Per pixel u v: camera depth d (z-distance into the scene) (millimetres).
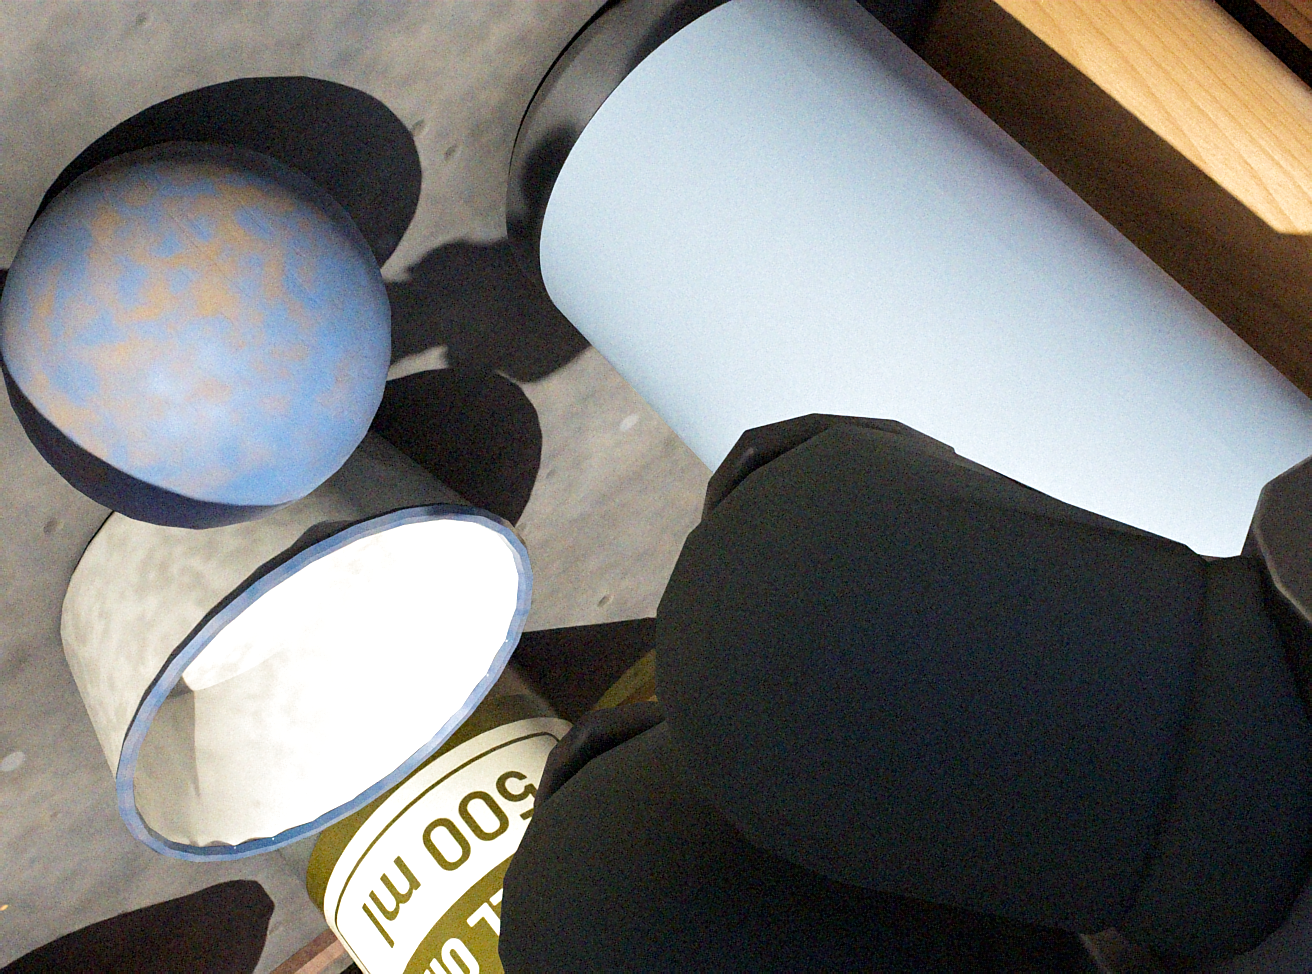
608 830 106
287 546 470
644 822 105
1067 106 522
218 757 533
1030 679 87
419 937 565
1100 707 87
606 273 467
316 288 401
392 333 508
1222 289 505
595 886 105
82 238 398
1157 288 435
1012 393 418
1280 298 496
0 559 482
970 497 90
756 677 89
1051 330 422
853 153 446
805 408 437
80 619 492
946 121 455
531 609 613
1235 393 417
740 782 91
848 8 478
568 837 107
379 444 506
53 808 547
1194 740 87
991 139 457
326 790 537
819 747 89
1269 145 502
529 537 591
